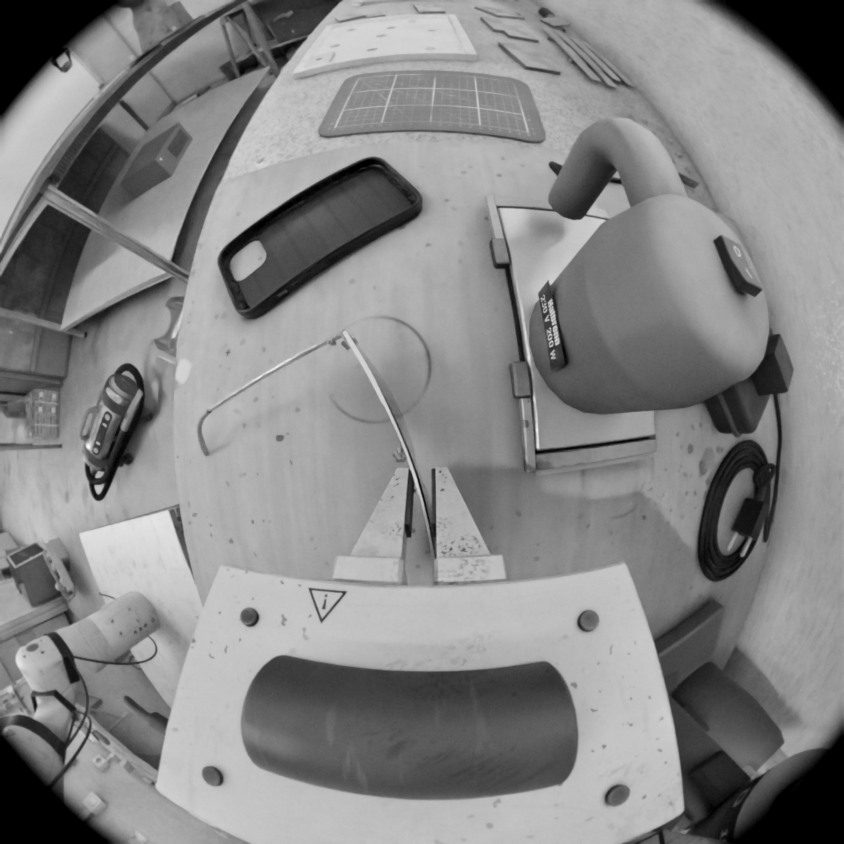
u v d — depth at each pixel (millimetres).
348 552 177
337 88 204
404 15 193
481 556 96
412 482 135
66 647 125
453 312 177
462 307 176
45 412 918
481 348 176
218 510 180
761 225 134
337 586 76
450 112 196
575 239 159
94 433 756
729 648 163
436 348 177
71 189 578
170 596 350
